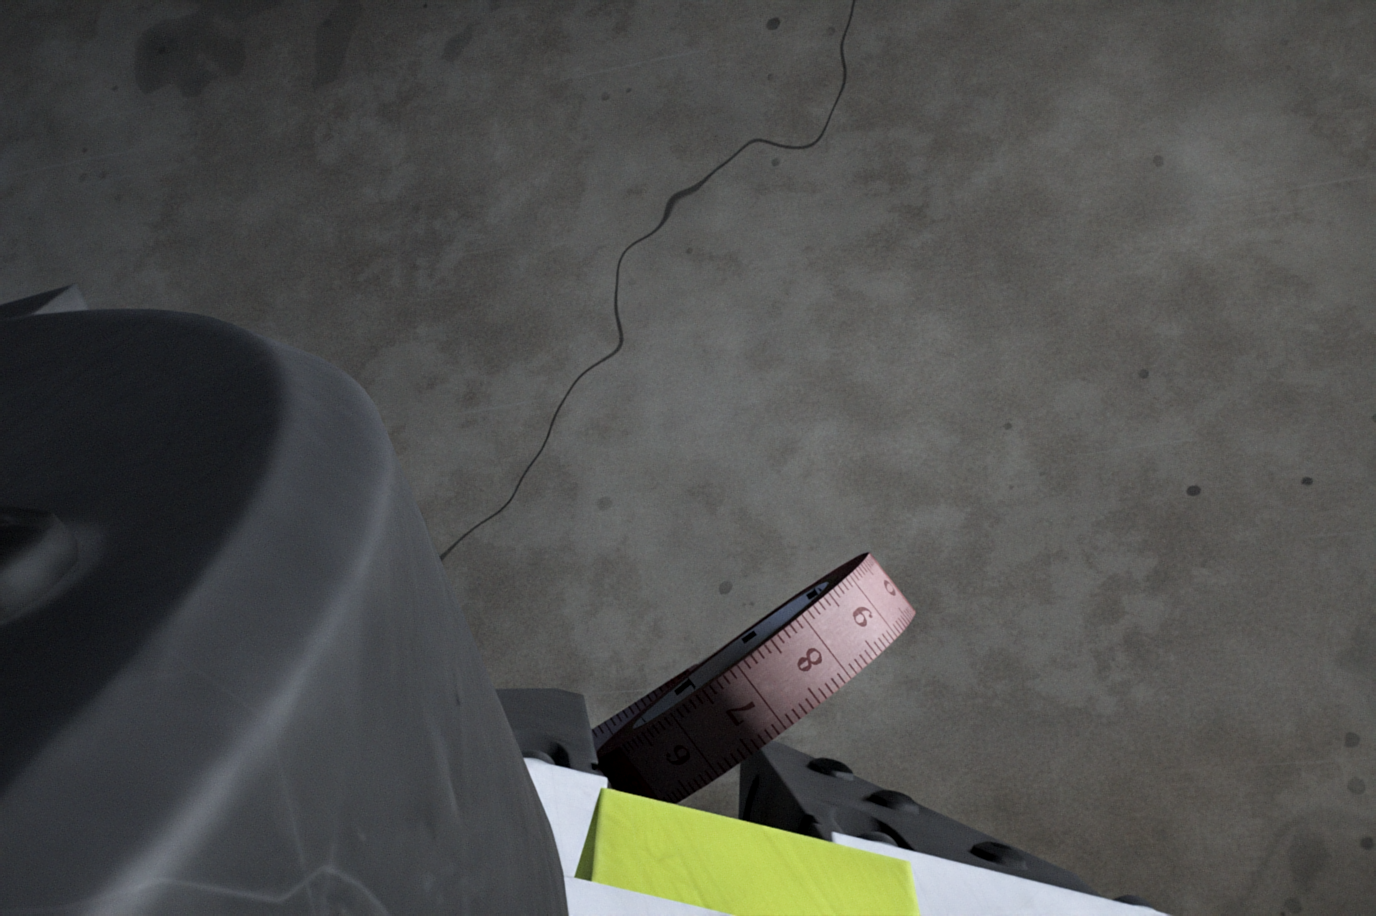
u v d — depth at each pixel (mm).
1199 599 1410
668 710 229
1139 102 1574
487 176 1766
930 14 1672
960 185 1601
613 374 1644
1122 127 1571
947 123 1626
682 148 1706
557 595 1584
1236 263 1496
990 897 188
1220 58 1565
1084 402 1495
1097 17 1616
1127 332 1504
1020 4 1645
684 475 1586
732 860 161
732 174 1679
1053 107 1599
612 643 1551
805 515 1537
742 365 1606
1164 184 1540
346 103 1852
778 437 1570
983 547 1478
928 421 1532
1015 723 1420
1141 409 1477
